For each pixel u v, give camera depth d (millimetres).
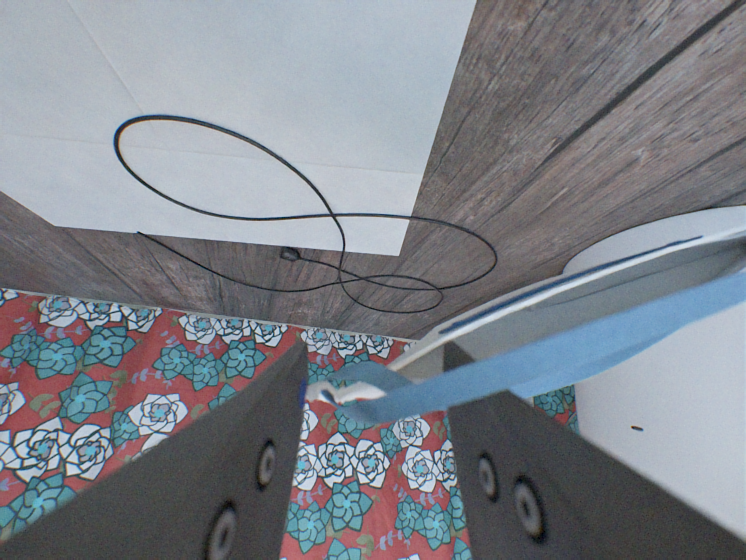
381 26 171
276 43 182
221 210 338
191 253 438
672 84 190
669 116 208
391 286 494
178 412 653
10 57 201
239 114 227
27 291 697
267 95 212
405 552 654
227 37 181
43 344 623
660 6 156
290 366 73
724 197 273
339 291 533
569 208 298
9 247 458
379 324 701
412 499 698
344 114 221
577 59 180
